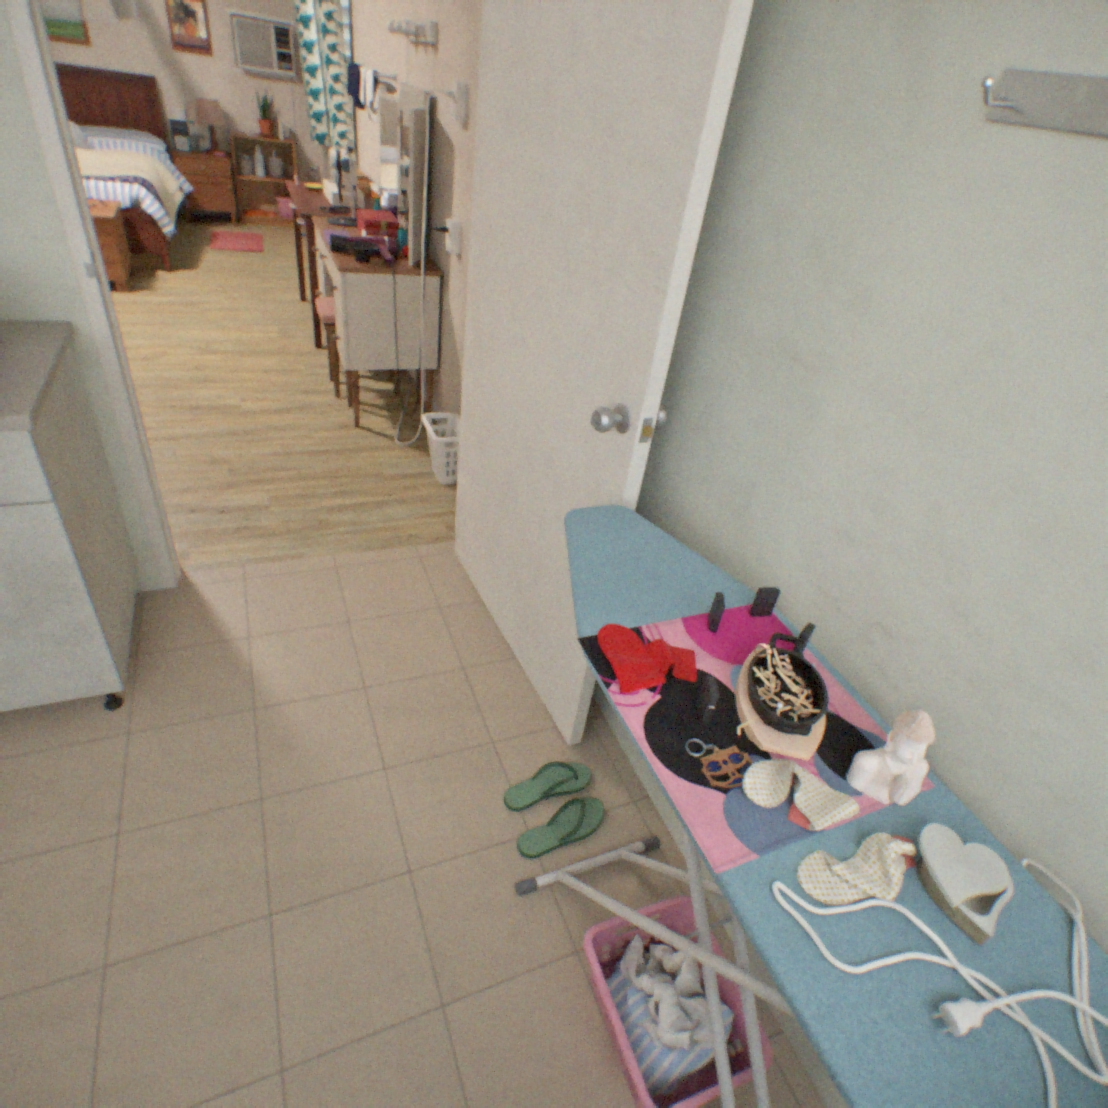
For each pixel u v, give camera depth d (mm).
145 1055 1200
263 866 1505
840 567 1093
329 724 1846
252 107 5907
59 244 1551
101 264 1639
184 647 1985
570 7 1285
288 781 1686
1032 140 748
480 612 2319
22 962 1284
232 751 1730
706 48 995
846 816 820
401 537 2599
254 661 1985
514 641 2146
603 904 1322
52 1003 1240
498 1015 1339
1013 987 689
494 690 2041
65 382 1564
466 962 1410
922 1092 600
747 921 706
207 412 3165
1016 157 766
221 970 1327
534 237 1571
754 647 1068
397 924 1450
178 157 5566
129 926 1364
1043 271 756
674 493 1517
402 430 3317
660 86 1098
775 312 1152
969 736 916
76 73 5304
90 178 4328
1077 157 711
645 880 1621
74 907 1377
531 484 1824
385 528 2630
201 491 2640
